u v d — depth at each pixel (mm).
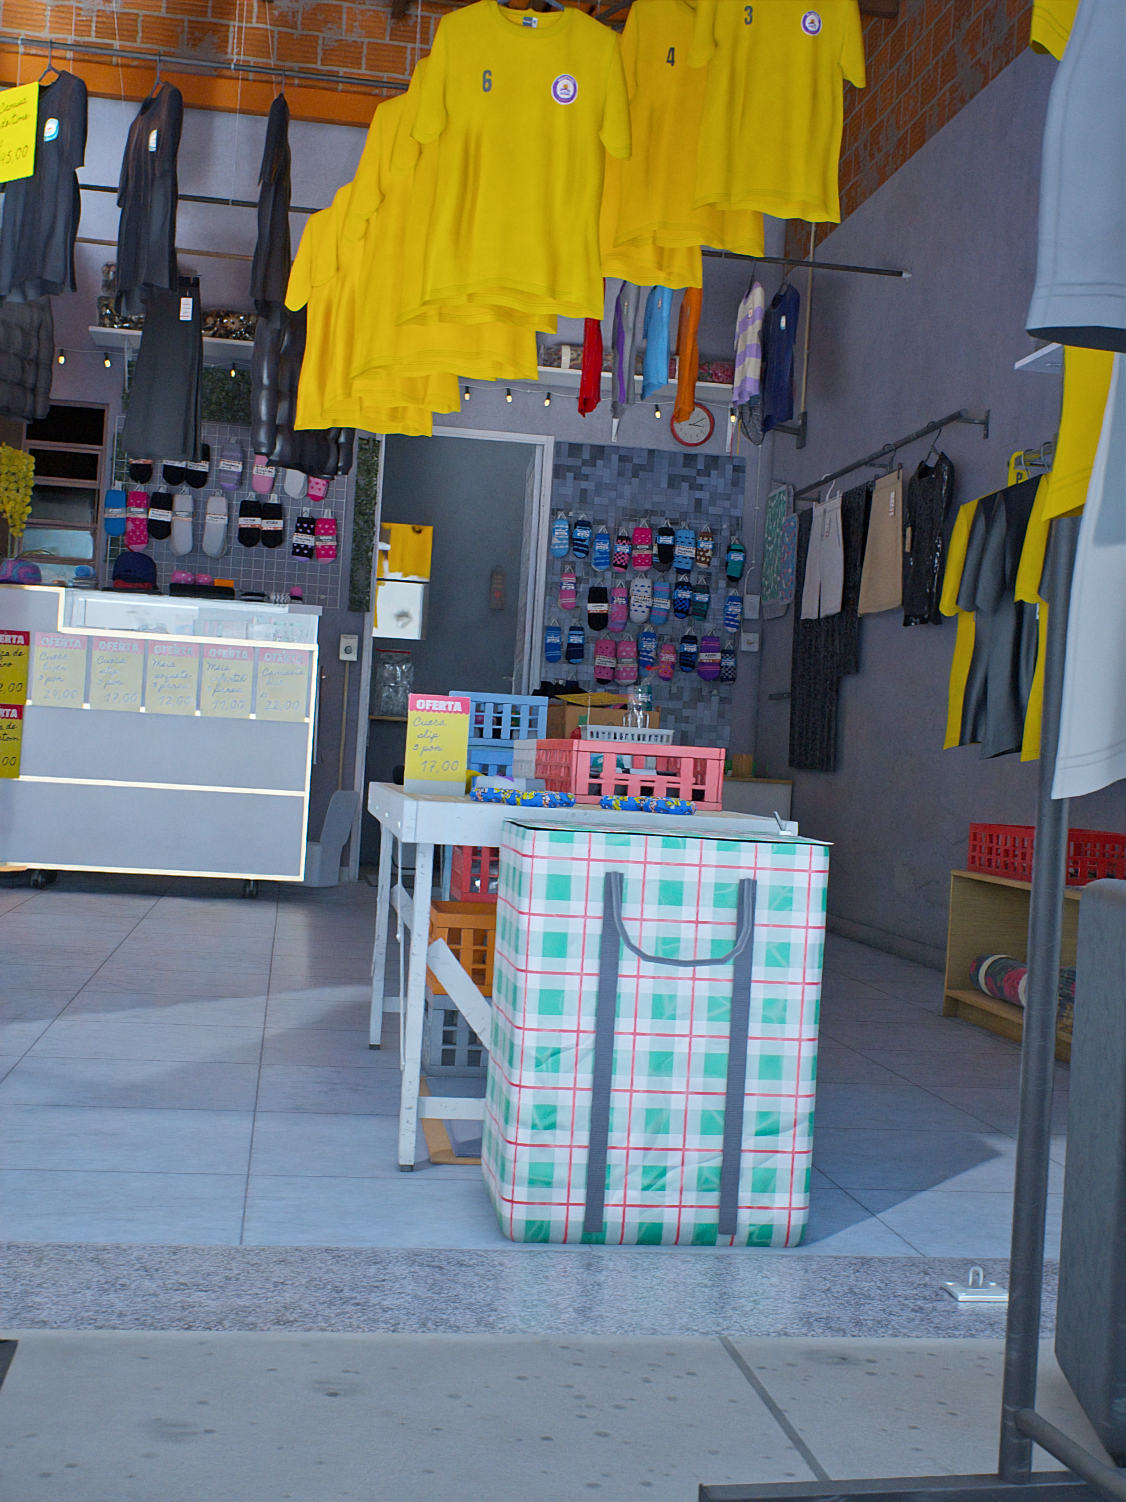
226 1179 2546
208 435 8146
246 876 6986
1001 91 5905
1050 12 1101
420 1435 1634
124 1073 3290
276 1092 3199
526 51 4009
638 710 5944
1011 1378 1363
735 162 4488
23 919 5803
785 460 8315
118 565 6966
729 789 7800
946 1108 3441
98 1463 1528
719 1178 2339
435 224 4001
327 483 8179
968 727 4567
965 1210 2629
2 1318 1878
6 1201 2357
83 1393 1687
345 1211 2411
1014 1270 1367
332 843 7850
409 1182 2594
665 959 2274
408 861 8929
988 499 4578
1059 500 1106
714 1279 2180
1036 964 1366
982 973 4648
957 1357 1948
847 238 7547
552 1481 1548
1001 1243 2452
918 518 6103
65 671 6877
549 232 4024
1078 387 1111
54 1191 2423
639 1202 2319
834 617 7232
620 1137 2316
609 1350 1901
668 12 4779
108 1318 1899
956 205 6261
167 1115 2950
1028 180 5629
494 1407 1715
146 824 6929
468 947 3458
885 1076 3768
